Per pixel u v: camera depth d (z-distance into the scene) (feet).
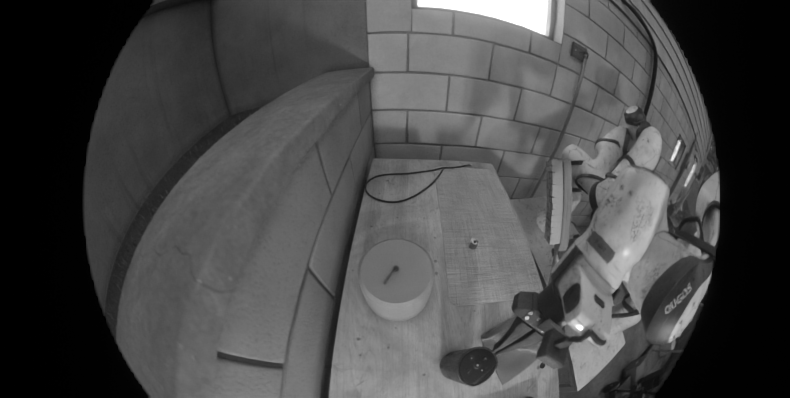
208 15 1.092
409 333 1.300
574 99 2.315
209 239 0.391
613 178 1.176
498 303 1.431
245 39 1.899
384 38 2.257
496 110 2.993
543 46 1.970
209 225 0.428
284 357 0.722
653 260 0.232
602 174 1.401
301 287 1.064
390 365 1.113
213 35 1.549
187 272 0.301
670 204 3.594
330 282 1.529
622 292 3.165
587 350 1.096
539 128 3.117
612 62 1.566
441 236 1.960
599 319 0.296
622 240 0.332
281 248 0.873
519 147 3.468
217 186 0.566
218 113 2.587
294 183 1.007
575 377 0.913
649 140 0.711
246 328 0.515
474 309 1.416
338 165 1.739
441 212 2.183
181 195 0.534
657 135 0.629
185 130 1.824
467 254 1.797
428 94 2.907
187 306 0.237
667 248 0.179
